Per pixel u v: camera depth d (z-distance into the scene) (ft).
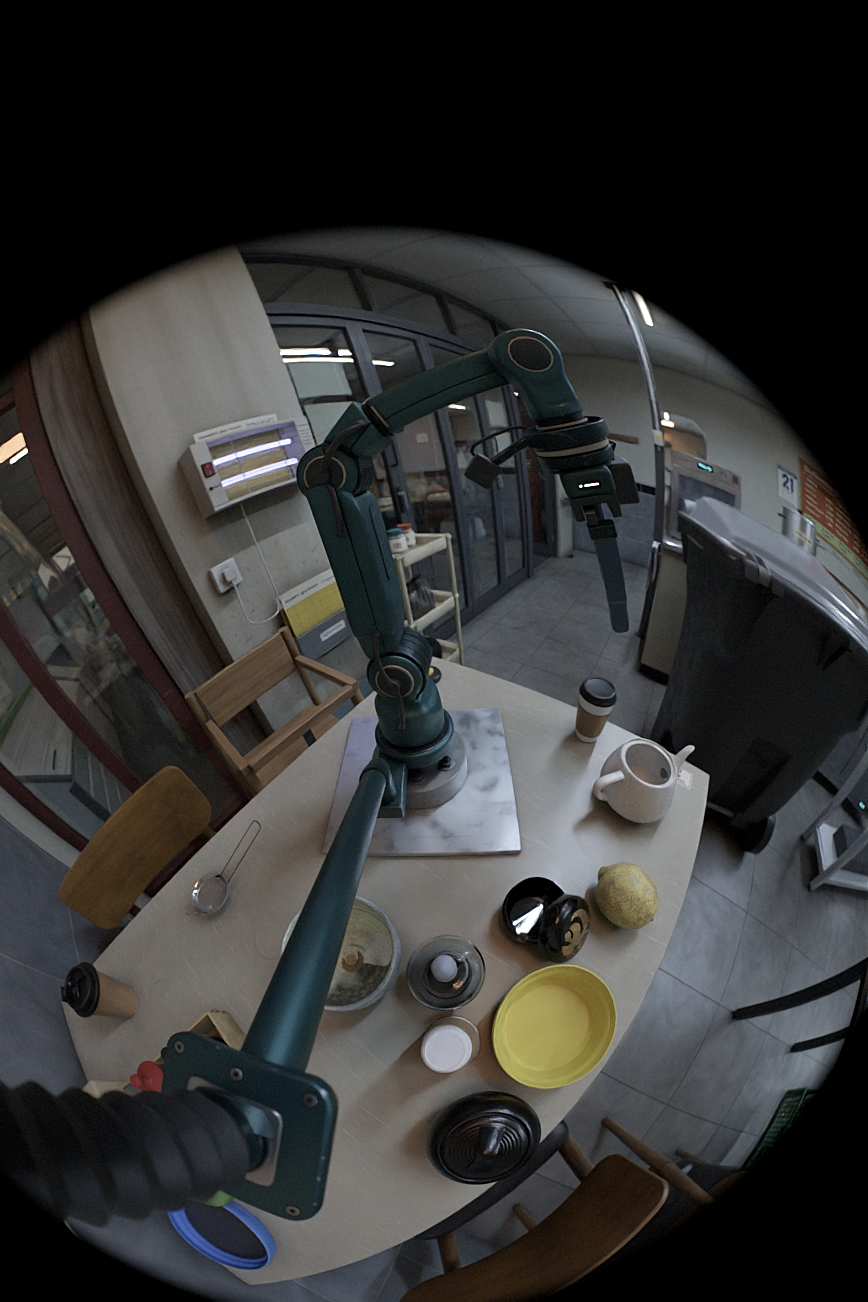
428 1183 0.571
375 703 1.398
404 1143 0.723
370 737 2.030
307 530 3.164
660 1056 1.707
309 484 0.687
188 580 2.642
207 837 2.633
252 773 2.385
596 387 3.854
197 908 1.504
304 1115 0.192
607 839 1.299
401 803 1.330
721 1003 1.674
